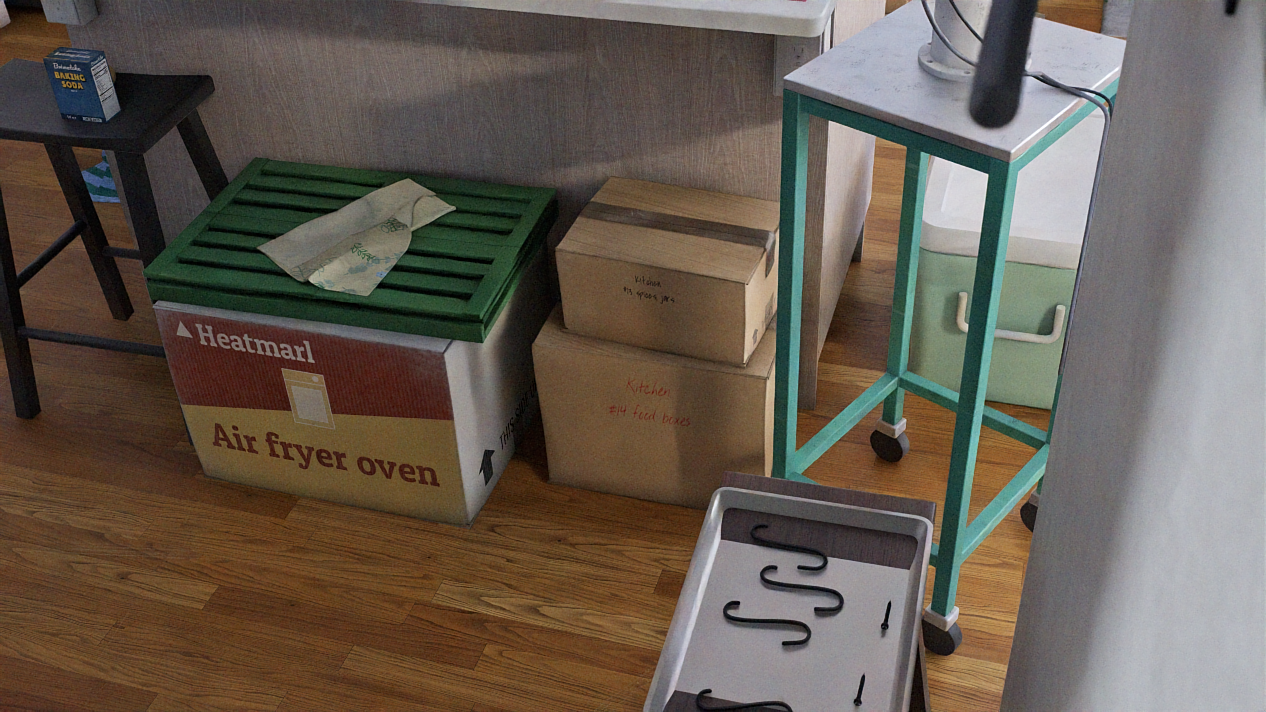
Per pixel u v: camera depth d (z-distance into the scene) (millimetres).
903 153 3394
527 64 2346
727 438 2289
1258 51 463
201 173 2552
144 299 3004
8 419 2684
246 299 2245
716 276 2121
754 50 2205
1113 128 1262
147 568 2342
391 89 2461
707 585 1423
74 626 2242
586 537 2361
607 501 2431
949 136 1636
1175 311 583
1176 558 473
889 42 1837
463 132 2470
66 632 2232
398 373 2210
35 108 2385
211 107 2609
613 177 2381
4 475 2551
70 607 2276
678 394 2260
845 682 1315
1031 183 2517
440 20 2345
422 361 2178
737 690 1313
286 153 2622
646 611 2220
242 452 2448
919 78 1747
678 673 1331
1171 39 802
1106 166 1281
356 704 2092
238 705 2099
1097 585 742
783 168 1843
